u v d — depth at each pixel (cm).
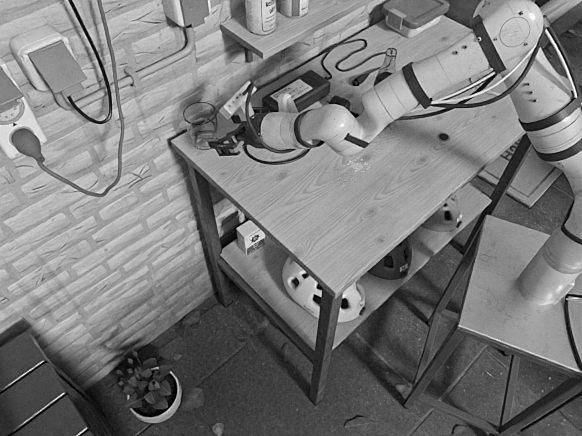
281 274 152.8
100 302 141.7
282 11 110.8
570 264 99.2
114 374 169.2
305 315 144.6
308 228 102.2
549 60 278.6
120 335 159.8
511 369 158.7
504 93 77.6
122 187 119.6
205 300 187.5
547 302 112.3
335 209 105.3
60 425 103.5
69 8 84.3
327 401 165.0
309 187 108.9
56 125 96.4
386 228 102.4
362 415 162.4
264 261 155.6
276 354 174.6
